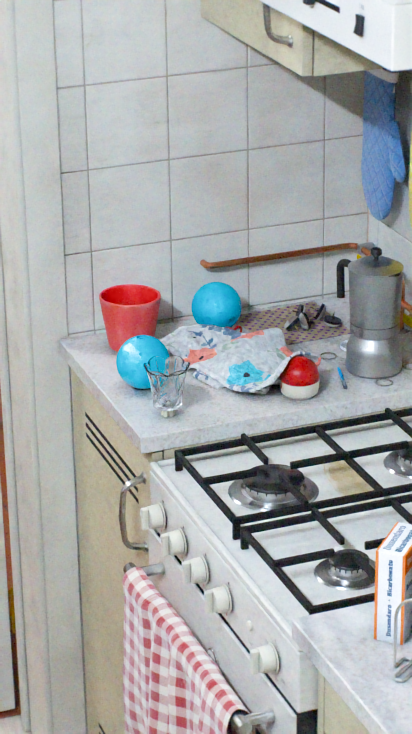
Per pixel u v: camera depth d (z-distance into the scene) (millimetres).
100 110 3358
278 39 2979
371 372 3291
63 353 3463
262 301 3616
